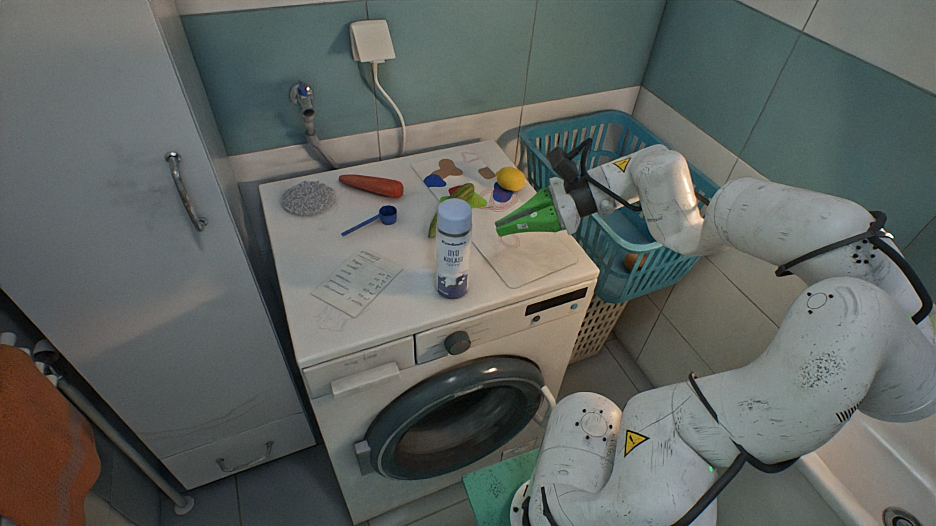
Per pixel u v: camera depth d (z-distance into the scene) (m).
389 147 1.283
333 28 1.037
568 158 0.781
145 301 0.915
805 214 0.491
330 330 0.881
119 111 0.690
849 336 0.383
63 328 0.885
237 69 1.017
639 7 1.300
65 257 0.799
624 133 1.473
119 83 0.668
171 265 0.886
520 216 0.859
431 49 1.152
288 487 1.501
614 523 0.463
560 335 1.143
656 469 0.457
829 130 1.021
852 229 0.466
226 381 1.148
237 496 1.477
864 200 0.993
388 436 1.048
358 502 1.322
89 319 0.894
